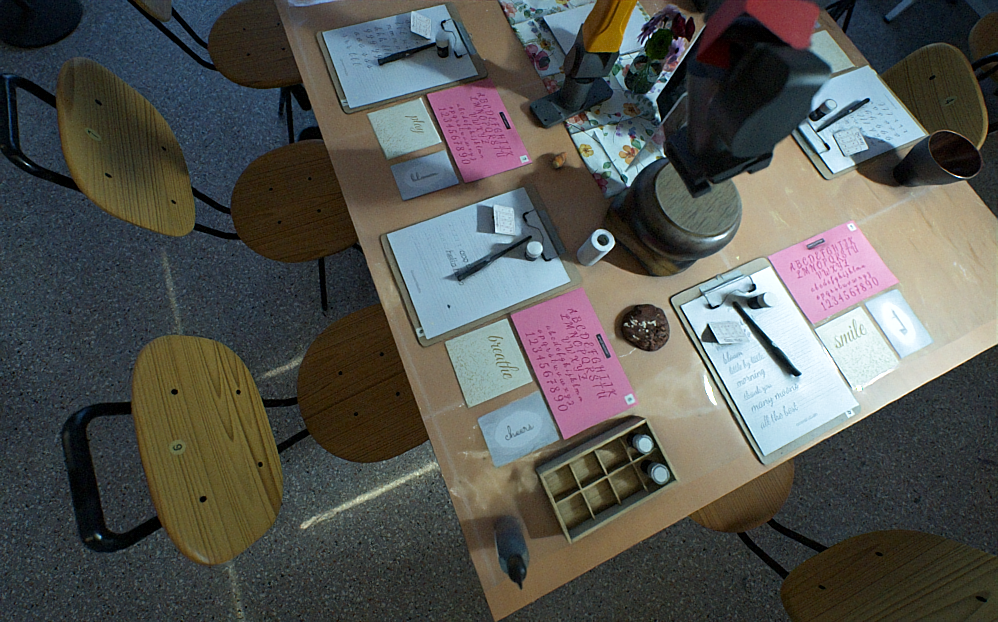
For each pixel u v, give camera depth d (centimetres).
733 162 34.5
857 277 62.1
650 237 50.3
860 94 73.0
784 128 25.9
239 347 124.3
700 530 119.1
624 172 64.5
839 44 77.2
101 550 37.3
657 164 51.4
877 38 187.8
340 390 78.7
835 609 54.7
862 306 60.8
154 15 79.0
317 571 108.6
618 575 113.9
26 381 116.8
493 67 69.0
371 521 113.1
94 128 57.1
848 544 64.6
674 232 48.3
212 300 127.9
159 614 103.2
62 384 117.3
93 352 120.6
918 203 67.4
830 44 76.7
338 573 108.8
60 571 104.2
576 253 59.7
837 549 64.5
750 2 22.2
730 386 54.9
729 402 54.5
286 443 71.2
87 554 105.8
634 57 72.0
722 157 34.8
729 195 49.8
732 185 50.3
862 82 73.9
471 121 65.1
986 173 168.6
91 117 57.2
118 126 61.7
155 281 128.3
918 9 196.2
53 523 107.2
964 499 127.8
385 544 111.7
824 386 56.0
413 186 60.8
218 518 45.6
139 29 156.8
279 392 121.3
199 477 46.4
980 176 167.8
